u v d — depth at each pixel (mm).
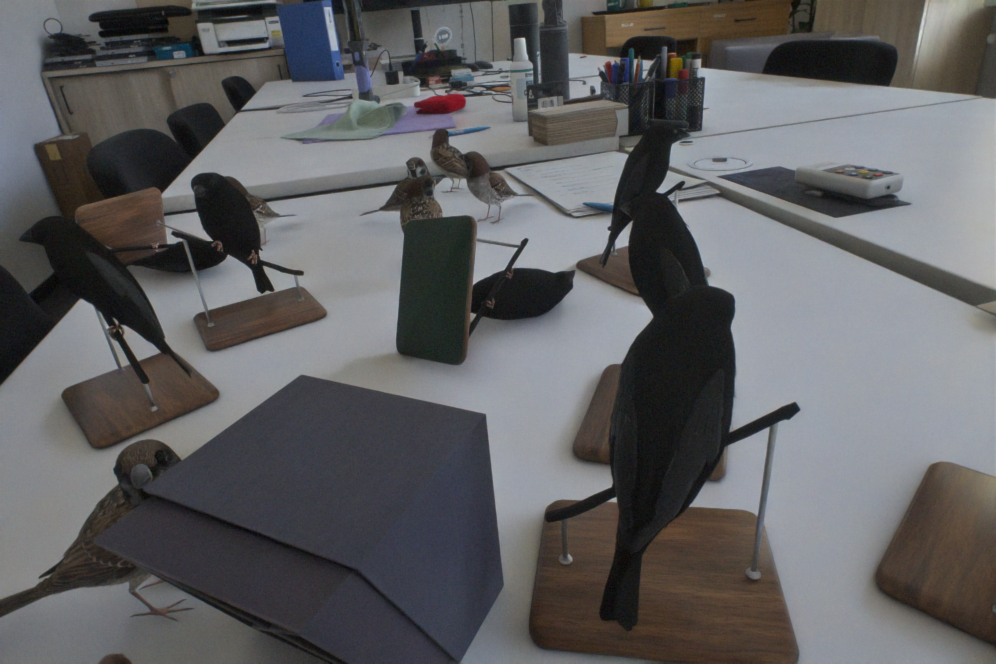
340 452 246
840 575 295
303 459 244
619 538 261
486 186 795
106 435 440
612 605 269
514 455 395
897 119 1178
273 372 517
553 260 693
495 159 1123
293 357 538
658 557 304
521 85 1366
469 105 1732
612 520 329
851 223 696
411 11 3544
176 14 3174
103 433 442
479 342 534
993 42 3008
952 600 271
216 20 3205
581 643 268
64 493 398
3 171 2669
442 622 251
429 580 236
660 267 354
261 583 194
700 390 235
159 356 543
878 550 306
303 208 984
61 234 429
